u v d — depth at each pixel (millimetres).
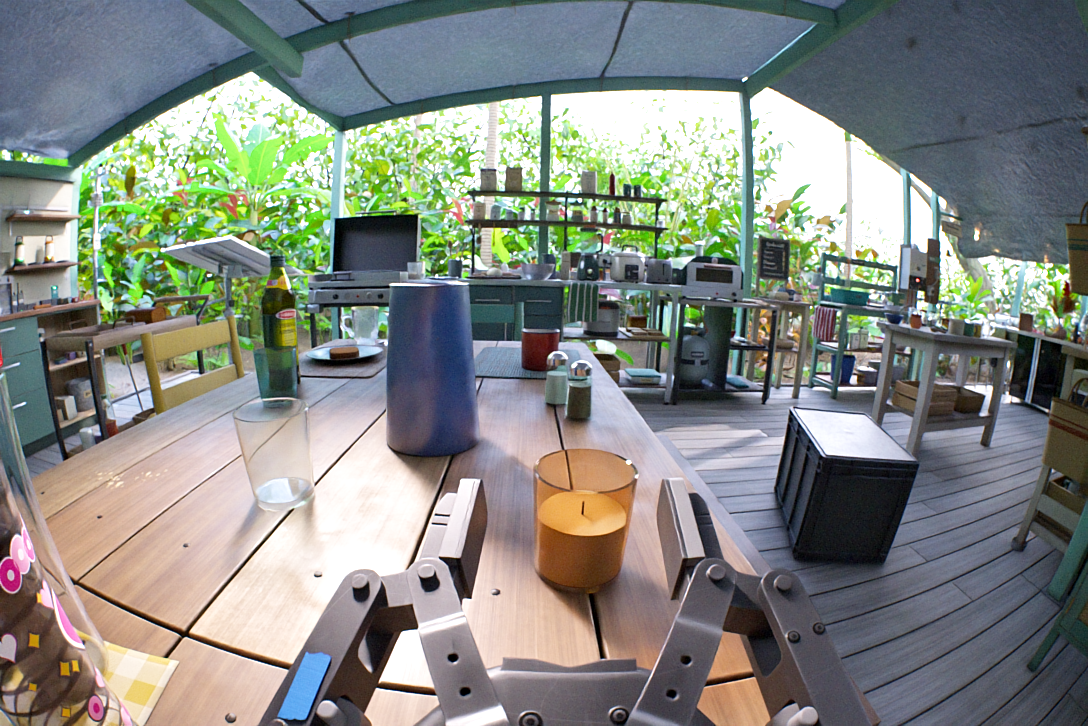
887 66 2028
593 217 3335
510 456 517
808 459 1417
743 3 1828
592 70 3067
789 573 98
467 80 3002
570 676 82
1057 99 975
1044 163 1586
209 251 2914
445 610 99
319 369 913
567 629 246
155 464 404
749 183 3450
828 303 3447
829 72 2521
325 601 253
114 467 375
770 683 83
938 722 493
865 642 860
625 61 2892
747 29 2267
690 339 3328
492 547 336
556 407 713
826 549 1272
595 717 72
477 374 907
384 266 3557
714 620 90
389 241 3535
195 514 325
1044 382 2526
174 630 192
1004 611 722
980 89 1538
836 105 2940
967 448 2069
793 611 87
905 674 694
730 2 1831
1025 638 565
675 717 65
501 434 588
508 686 80
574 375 638
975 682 541
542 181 3461
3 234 1355
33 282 1714
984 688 504
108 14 873
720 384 3297
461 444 520
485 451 530
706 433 2641
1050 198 1853
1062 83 829
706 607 94
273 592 251
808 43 2196
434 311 482
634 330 3268
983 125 1836
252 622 218
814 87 2848
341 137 3344
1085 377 728
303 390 759
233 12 1240
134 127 1910
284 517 352
